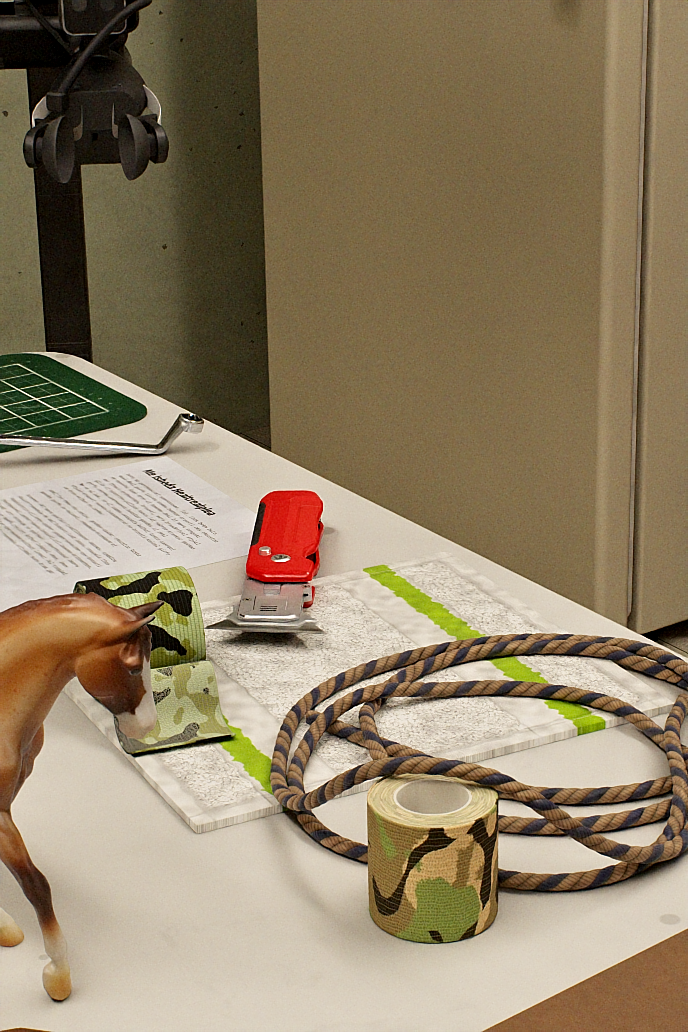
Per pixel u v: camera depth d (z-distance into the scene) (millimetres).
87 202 3453
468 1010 863
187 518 1333
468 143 2845
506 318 2858
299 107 3138
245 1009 866
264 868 962
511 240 2816
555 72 2679
